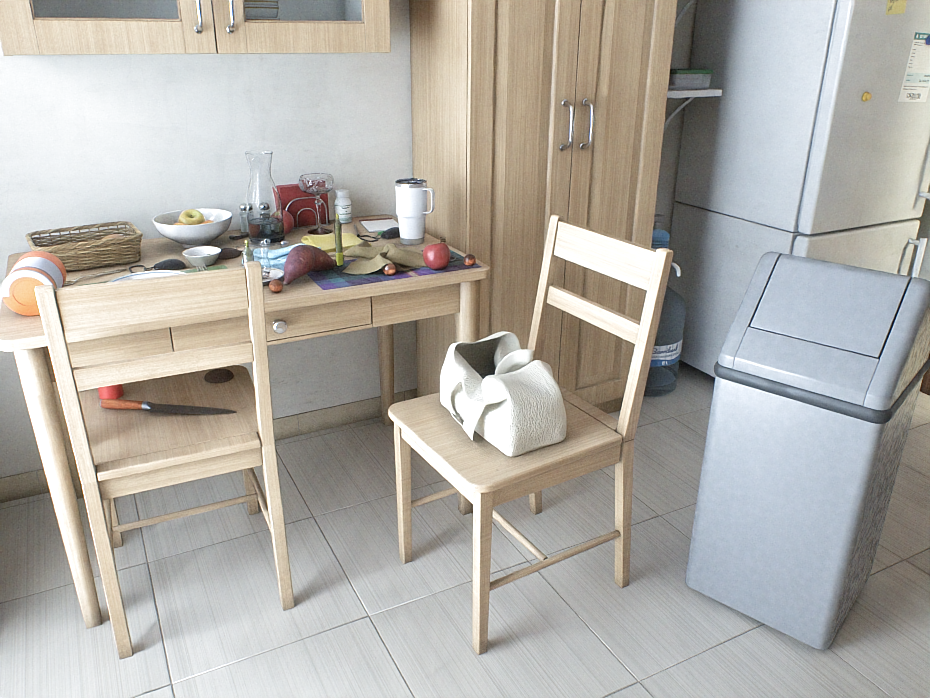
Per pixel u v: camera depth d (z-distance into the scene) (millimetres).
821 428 1549
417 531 2123
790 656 1703
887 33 2331
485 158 2132
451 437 1692
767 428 1628
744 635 1762
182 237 1997
